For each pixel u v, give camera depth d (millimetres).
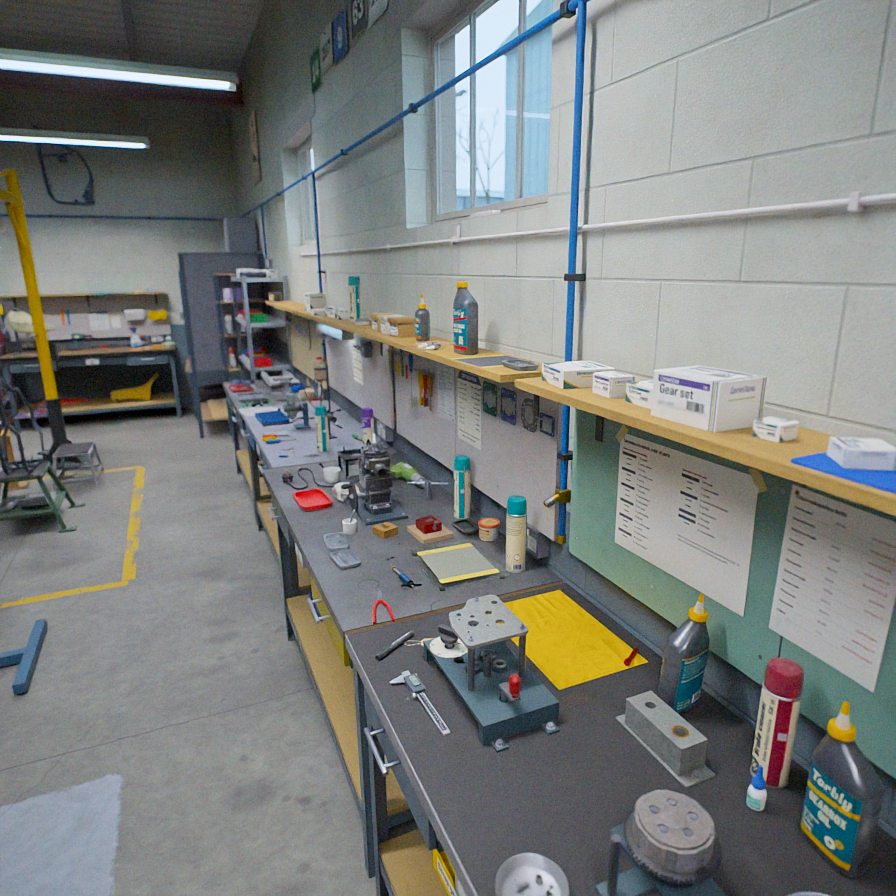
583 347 1759
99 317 8076
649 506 1527
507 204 2290
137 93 6582
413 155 2826
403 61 2712
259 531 4624
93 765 2456
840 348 1083
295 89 4612
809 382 1144
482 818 1125
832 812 1011
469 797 1169
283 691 2876
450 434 2617
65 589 3809
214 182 8256
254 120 6390
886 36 959
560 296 1832
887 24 956
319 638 2890
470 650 1361
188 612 3543
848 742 1003
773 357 1206
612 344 1642
